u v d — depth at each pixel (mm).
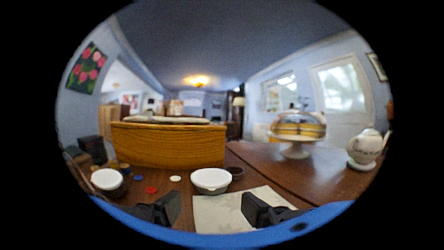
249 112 3348
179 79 3314
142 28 589
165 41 1156
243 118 3438
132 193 72
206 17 693
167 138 217
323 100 1105
